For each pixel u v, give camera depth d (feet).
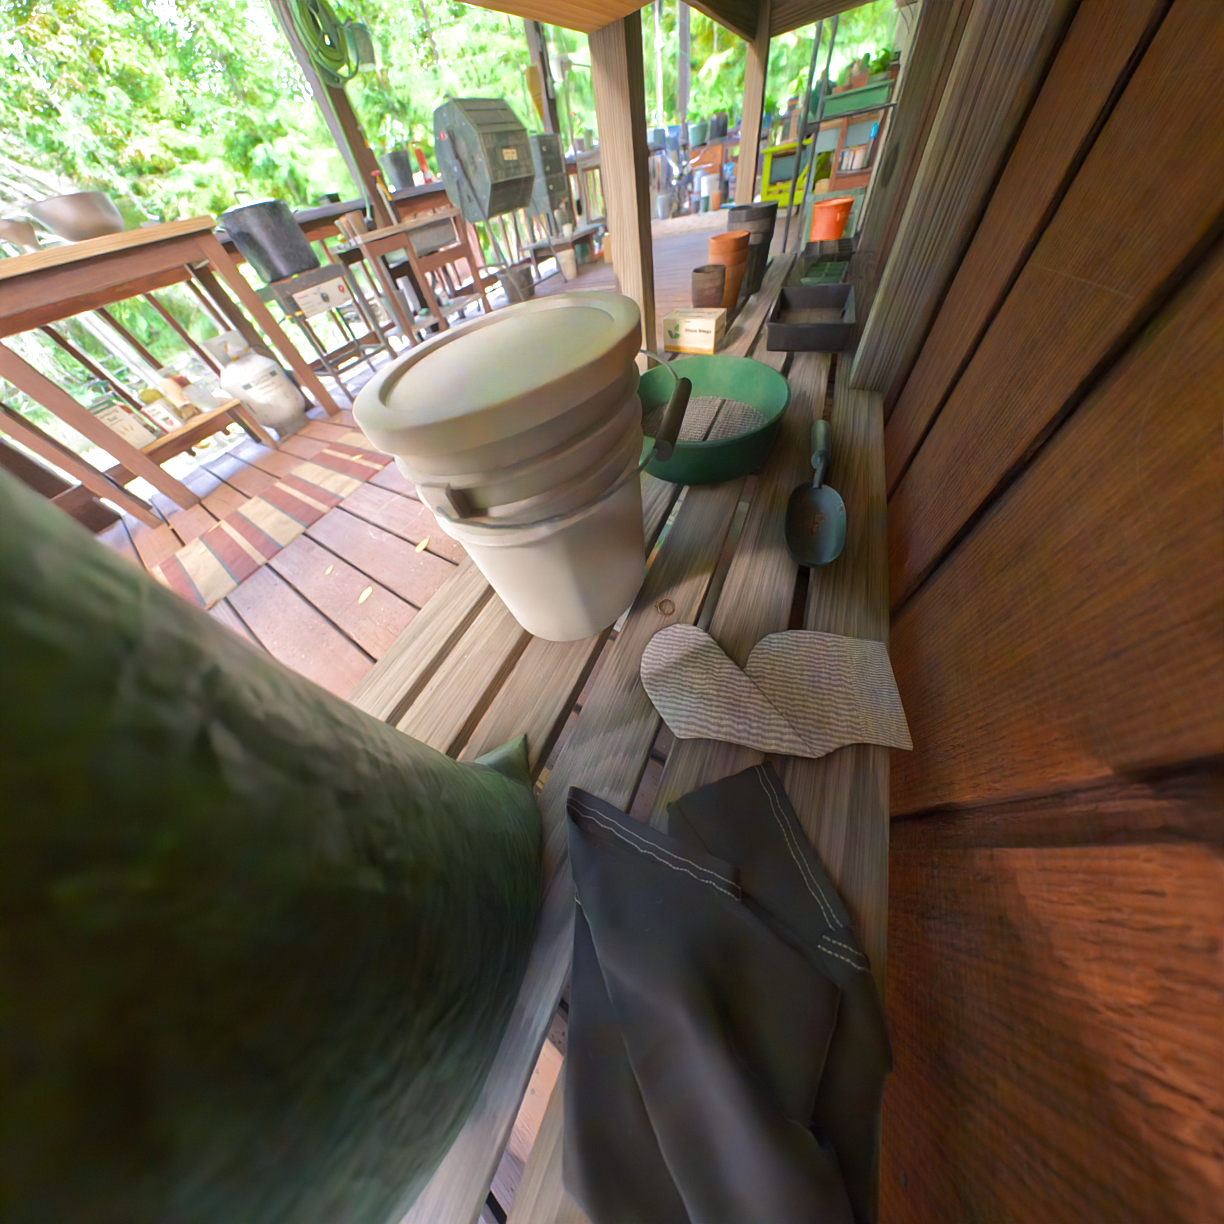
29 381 3.389
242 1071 0.205
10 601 0.170
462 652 1.233
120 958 0.167
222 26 26.921
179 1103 0.177
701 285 2.510
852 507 1.322
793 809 0.771
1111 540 0.495
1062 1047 0.384
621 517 0.910
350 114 6.289
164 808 0.198
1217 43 0.482
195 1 24.216
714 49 39.617
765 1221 0.423
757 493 1.469
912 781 0.841
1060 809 0.495
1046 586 0.595
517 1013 0.650
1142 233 0.551
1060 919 0.428
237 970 0.211
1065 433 0.669
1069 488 0.595
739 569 1.236
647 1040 0.562
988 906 0.537
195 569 3.531
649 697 1.000
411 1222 0.516
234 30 25.736
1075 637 0.516
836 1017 0.519
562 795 0.886
